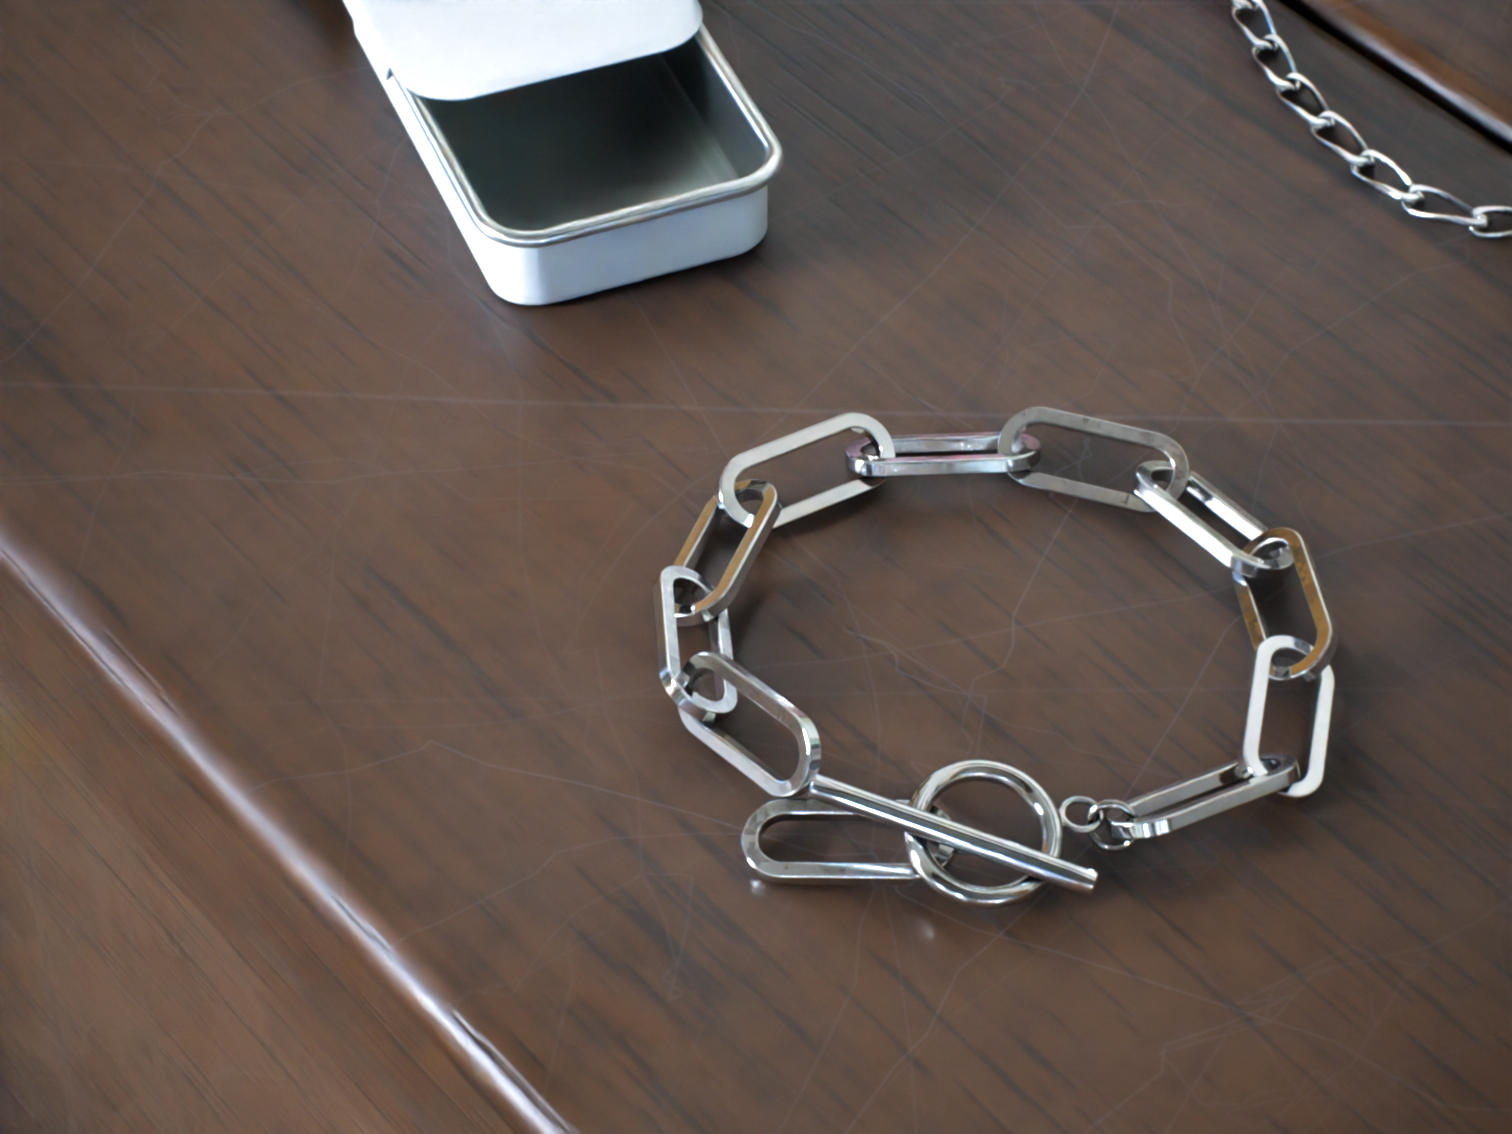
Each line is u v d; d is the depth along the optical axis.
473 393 0.383
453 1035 0.327
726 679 0.345
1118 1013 0.325
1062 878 0.330
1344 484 0.371
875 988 0.328
